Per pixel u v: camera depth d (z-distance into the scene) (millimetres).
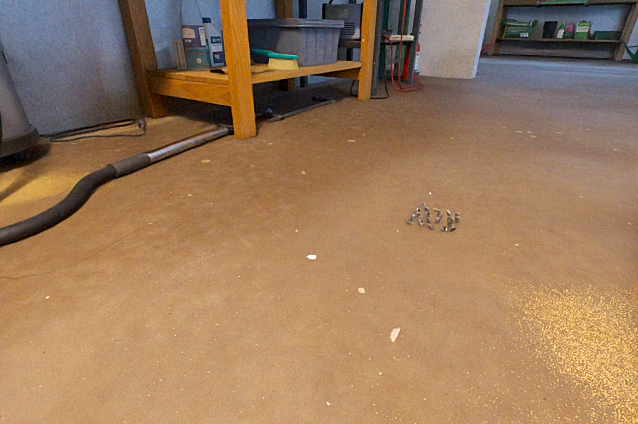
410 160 1074
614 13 5186
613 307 510
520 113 1706
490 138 1303
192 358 423
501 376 406
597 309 506
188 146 1122
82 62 1330
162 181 906
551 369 415
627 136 1350
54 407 367
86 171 963
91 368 409
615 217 758
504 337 457
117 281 549
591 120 1588
